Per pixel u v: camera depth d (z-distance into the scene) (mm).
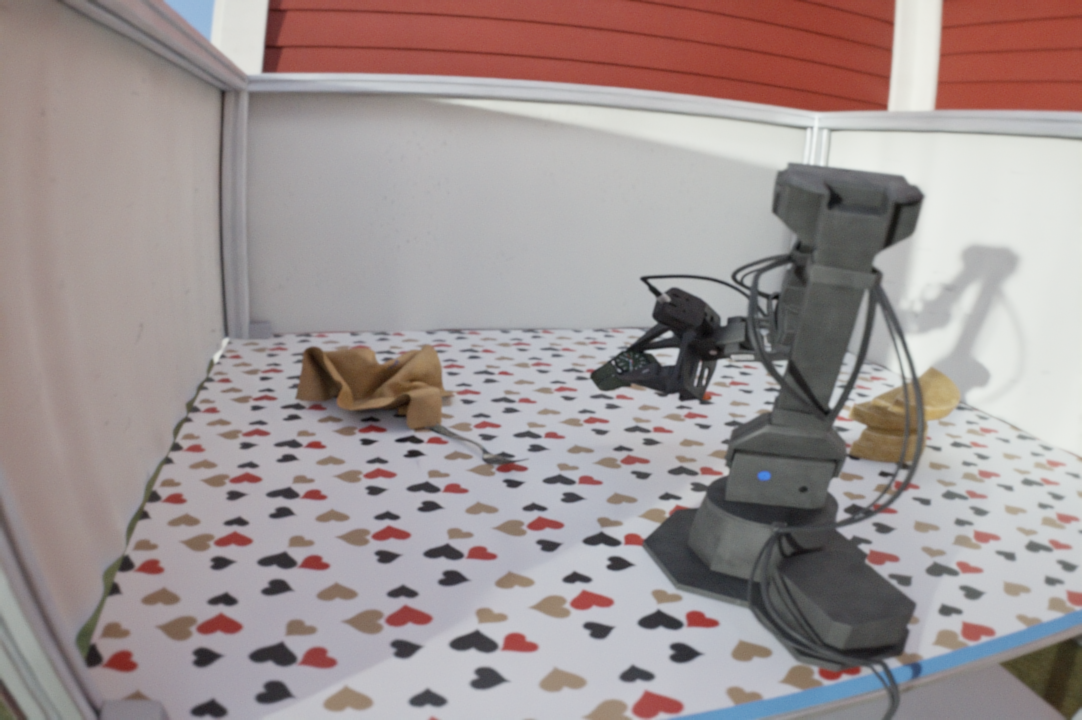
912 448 942
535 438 983
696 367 835
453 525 736
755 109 1470
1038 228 1040
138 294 749
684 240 1608
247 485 788
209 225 1197
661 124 1484
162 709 394
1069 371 999
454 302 1538
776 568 592
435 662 517
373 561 656
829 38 1711
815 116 1507
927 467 935
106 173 622
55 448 497
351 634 543
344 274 1450
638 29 1561
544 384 1218
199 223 1131
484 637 554
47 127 449
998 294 1141
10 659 319
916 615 592
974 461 959
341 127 1325
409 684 489
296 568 631
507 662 524
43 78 425
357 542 688
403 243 1449
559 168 1469
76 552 508
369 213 1409
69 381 532
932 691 1022
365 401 1084
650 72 1623
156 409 816
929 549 712
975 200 1166
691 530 697
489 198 1459
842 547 703
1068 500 830
